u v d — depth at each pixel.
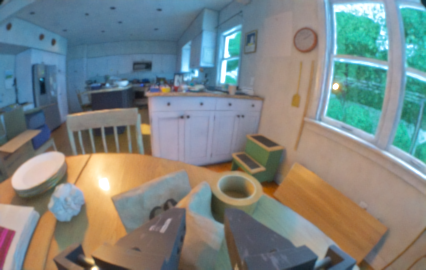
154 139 1.355
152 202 0.237
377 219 0.481
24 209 0.105
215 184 0.283
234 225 0.090
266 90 1.617
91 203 0.226
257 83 1.746
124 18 2.280
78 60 3.307
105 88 2.117
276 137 1.556
